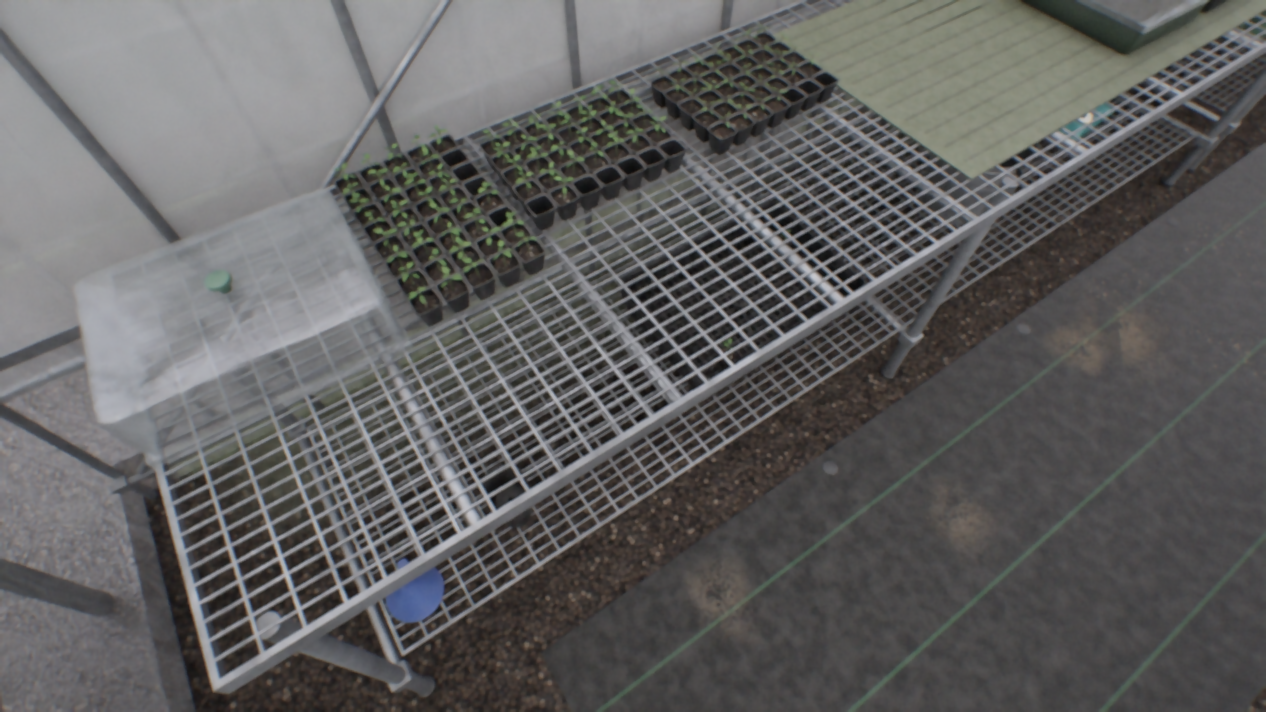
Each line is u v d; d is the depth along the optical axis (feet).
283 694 4.483
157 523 5.179
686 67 4.285
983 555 5.004
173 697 4.475
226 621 4.756
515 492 4.294
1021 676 4.525
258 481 5.380
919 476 5.377
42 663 4.600
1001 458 5.467
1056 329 6.232
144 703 4.455
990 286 6.550
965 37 4.720
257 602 4.831
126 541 5.097
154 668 4.579
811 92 4.234
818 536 5.093
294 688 4.504
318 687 4.507
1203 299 6.436
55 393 5.871
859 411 5.736
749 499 5.275
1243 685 4.488
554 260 6.772
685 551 5.030
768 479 5.374
